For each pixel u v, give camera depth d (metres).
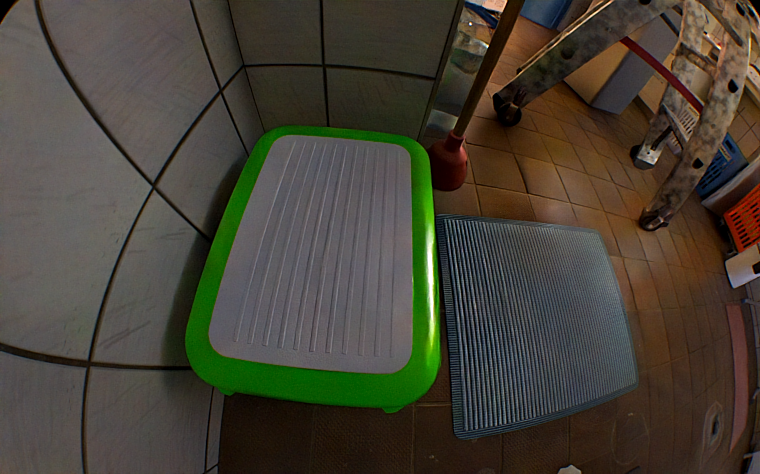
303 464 0.277
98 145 0.101
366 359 0.163
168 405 0.181
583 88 0.885
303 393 0.150
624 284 0.471
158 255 0.181
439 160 0.471
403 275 0.194
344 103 0.323
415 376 0.163
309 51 0.251
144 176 0.153
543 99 0.831
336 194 0.221
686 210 0.718
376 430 0.310
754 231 0.459
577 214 0.547
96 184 0.107
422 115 0.335
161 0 0.100
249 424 0.291
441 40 0.232
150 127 0.147
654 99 1.048
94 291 0.112
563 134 0.721
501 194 0.536
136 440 0.127
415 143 0.269
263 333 0.162
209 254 0.184
